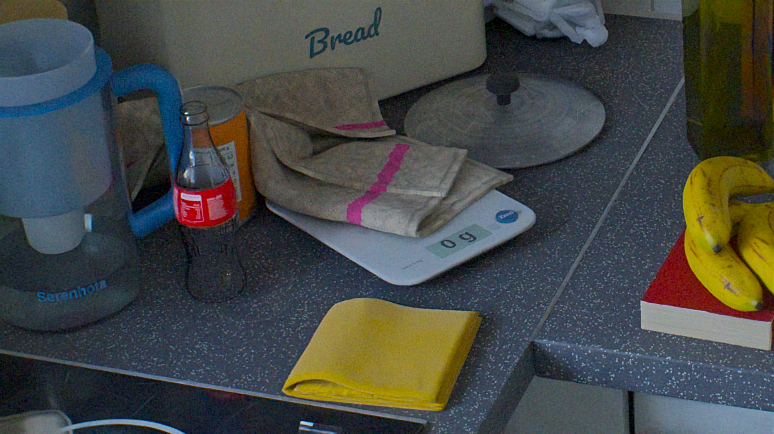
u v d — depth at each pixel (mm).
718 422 1691
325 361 1600
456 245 1751
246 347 1660
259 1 1902
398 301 1714
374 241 1762
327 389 1588
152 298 1730
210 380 1621
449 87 2028
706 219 1634
